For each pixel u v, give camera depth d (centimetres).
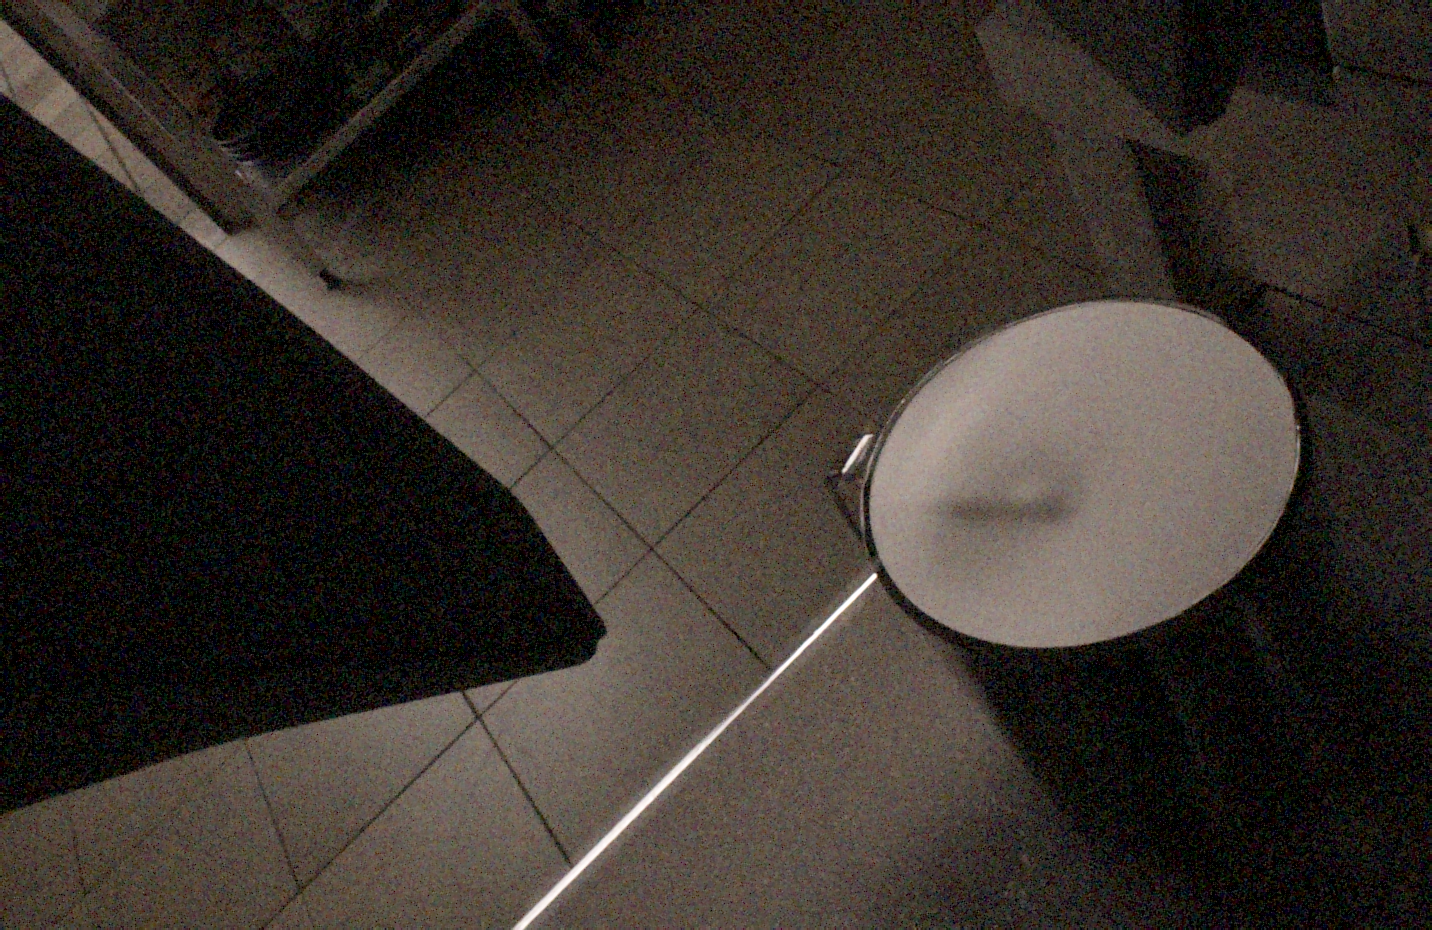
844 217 192.2
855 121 206.1
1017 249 168.4
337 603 5.4
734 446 173.5
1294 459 21.2
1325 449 31.1
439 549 6.5
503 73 291.6
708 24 253.8
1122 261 48.1
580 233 229.7
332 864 164.4
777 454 168.2
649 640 159.6
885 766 32.1
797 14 237.5
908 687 33.1
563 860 145.6
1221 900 26.2
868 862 30.7
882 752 32.4
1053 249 164.9
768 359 181.0
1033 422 24.1
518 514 7.8
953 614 22.8
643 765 148.0
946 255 175.1
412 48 262.3
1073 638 21.2
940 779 31.1
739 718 35.4
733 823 33.4
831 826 31.8
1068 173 46.3
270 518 5.5
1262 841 26.5
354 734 177.7
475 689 170.7
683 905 32.6
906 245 180.7
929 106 198.2
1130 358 24.0
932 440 25.2
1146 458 22.4
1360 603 28.4
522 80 283.8
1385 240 47.7
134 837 189.4
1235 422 22.0
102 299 5.7
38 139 6.3
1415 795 25.5
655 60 256.2
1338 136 33.1
